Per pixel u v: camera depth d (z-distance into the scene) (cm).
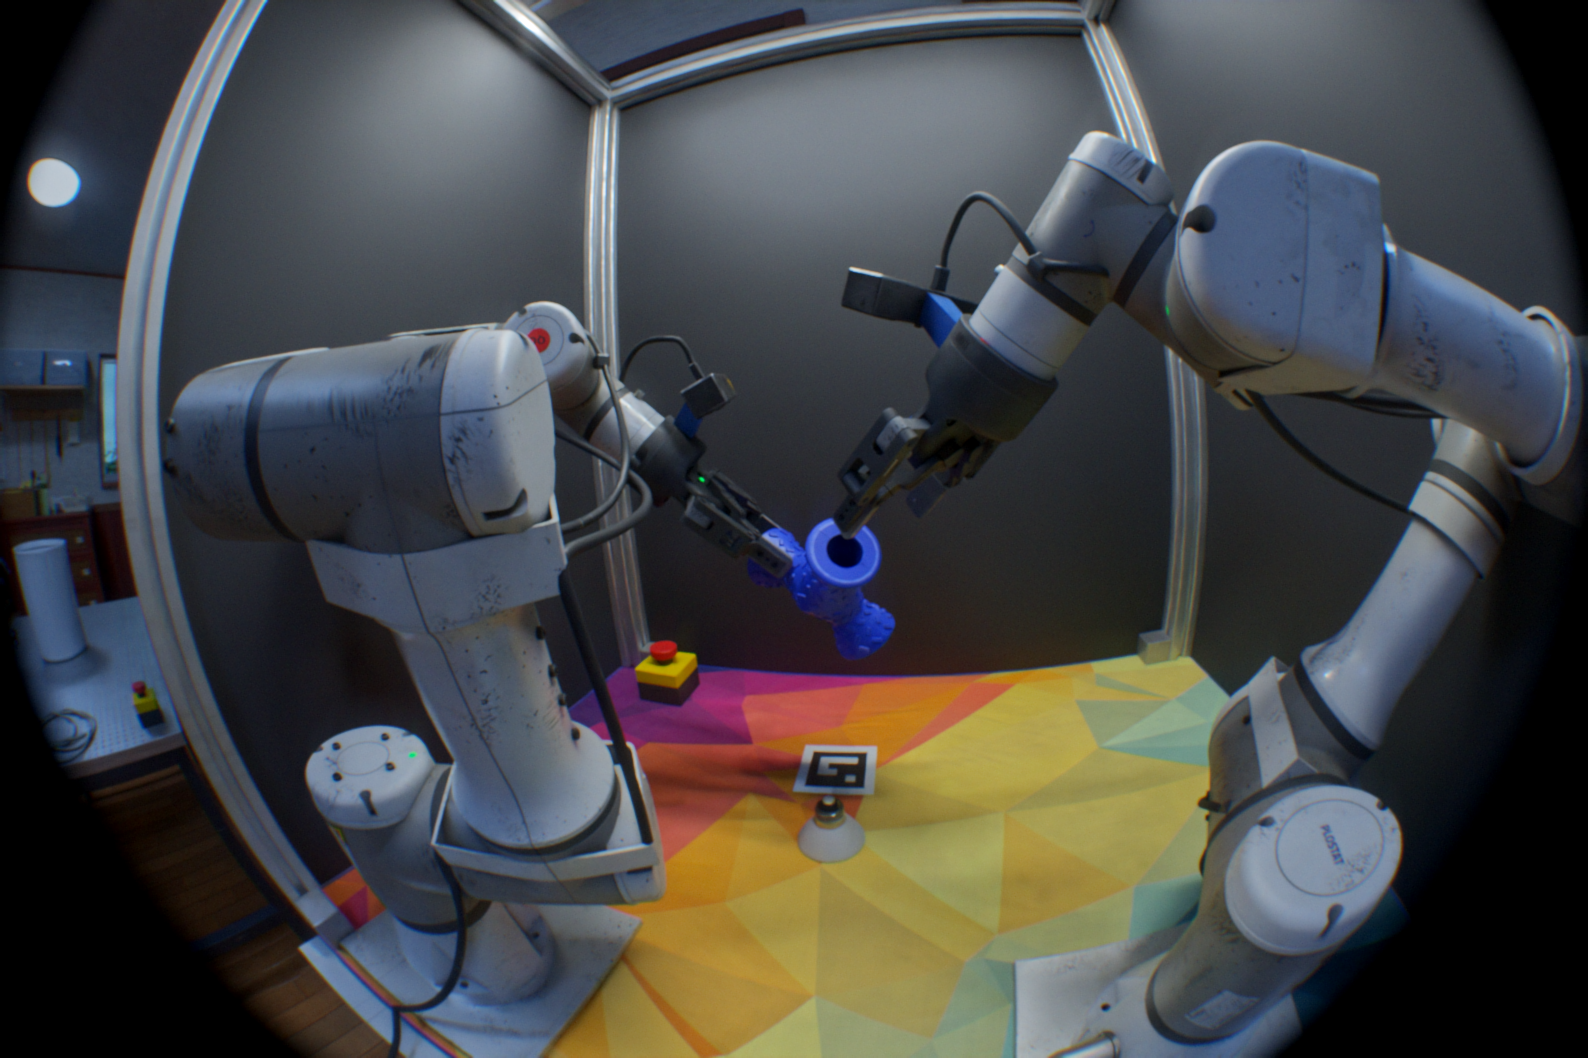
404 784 15.8
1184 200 46.8
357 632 30.6
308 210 27.8
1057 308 23.1
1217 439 46.8
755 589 69.2
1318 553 26.5
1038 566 59.0
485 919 15.4
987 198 25.4
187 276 16.6
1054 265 22.0
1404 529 15.4
